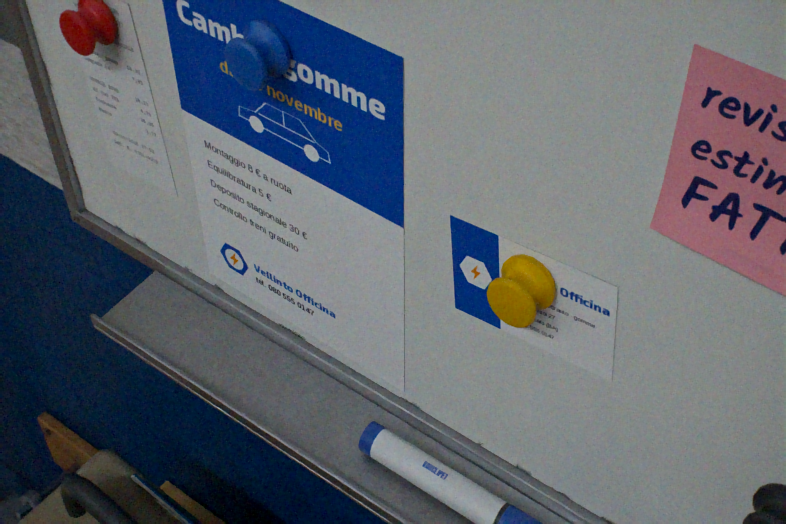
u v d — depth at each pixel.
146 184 0.646
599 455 0.517
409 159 0.481
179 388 0.817
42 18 0.611
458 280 0.508
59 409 1.027
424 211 0.495
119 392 0.901
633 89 0.382
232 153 0.567
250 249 0.612
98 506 0.693
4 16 0.659
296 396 0.618
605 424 0.501
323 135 0.509
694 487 0.486
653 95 0.378
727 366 0.431
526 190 0.445
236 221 0.604
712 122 0.369
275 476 0.798
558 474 0.548
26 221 0.818
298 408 0.612
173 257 0.678
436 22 0.423
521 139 0.431
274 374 0.629
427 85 0.447
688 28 0.354
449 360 0.551
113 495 0.750
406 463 0.566
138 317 0.663
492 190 0.458
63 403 1.009
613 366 0.474
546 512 0.561
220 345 0.646
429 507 0.565
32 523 0.737
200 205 0.619
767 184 0.369
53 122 0.666
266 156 0.549
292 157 0.535
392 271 0.537
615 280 0.443
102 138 0.647
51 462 1.146
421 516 0.561
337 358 0.621
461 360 0.544
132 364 0.848
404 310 0.551
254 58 0.476
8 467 1.271
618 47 0.376
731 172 0.376
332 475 0.571
